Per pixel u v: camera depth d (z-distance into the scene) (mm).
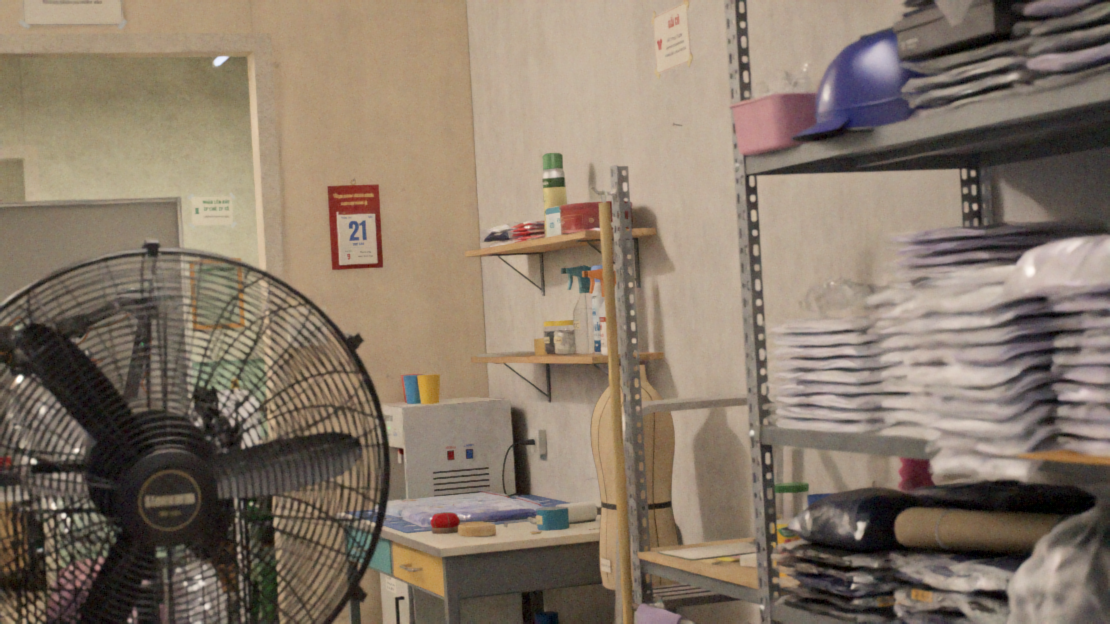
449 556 4629
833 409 3036
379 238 6123
